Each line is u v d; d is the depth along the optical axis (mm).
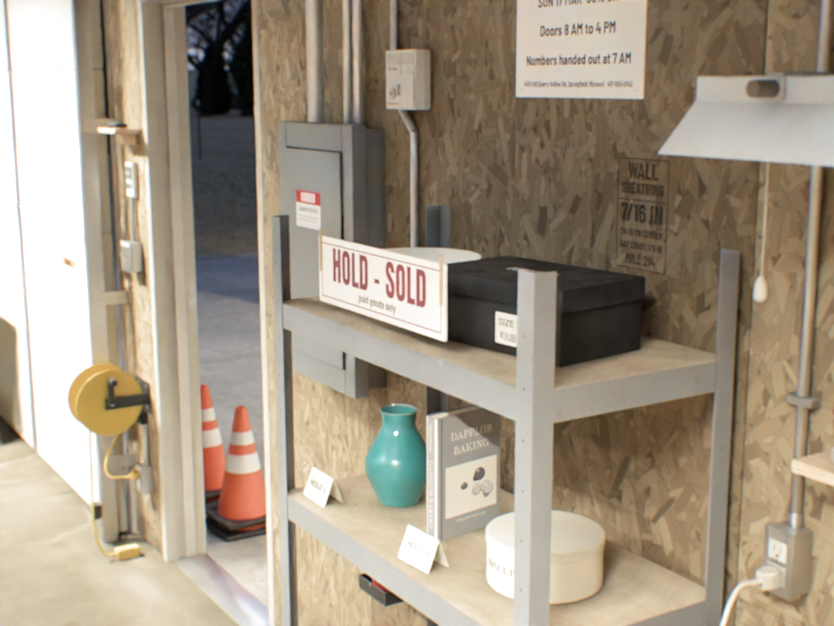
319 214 2834
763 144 1343
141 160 4198
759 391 1840
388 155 2729
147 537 4600
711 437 1939
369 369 2813
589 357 1831
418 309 1868
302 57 3048
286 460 2382
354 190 2699
